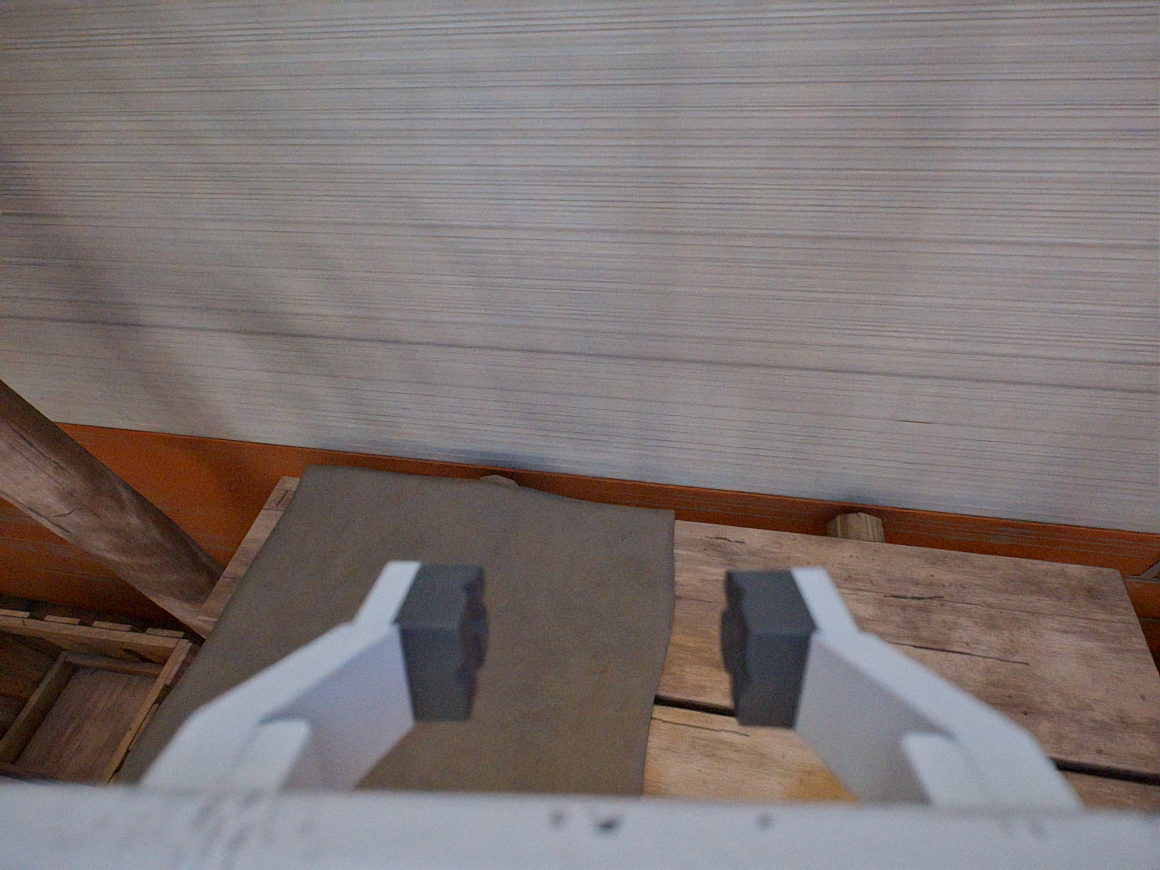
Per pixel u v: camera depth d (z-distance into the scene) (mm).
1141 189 314
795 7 281
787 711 86
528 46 314
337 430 623
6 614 1090
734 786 391
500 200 386
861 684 74
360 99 352
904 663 74
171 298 514
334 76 344
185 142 395
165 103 376
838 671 77
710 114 324
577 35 306
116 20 342
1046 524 532
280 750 62
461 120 351
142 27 342
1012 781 59
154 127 390
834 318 409
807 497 567
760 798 385
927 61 288
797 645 82
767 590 89
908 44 284
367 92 348
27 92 387
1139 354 388
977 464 492
